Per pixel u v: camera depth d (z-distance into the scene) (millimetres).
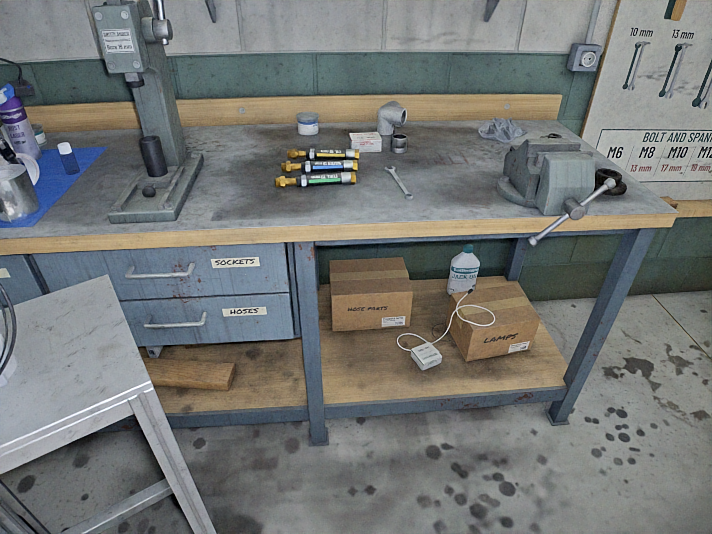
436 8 1377
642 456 1496
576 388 1495
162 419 725
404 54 1451
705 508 1343
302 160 1273
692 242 2039
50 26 1300
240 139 1407
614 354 1882
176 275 999
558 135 1354
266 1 1324
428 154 1320
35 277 1024
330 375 1540
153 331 1148
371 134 1335
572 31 1449
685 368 1816
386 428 1591
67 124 1455
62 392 651
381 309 1667
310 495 1391
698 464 1466
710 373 1793
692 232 2003
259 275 1073
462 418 1626
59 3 1268
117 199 1079
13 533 1017
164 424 733
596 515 1337
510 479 1436
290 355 1612
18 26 1289
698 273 2161
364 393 1480
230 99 1463
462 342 1604
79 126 1464
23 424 605
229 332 1173
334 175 1131
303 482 1425
